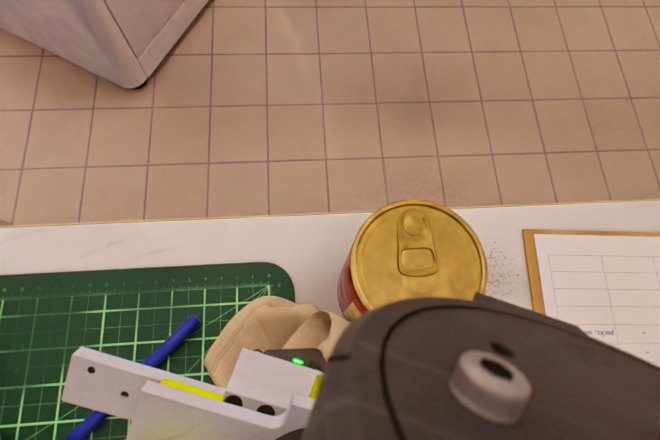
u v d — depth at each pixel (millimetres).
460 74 1517
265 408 151
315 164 1368
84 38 1177
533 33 1599
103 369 157
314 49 1509
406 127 1434
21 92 1378
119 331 324
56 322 323
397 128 1430
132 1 1183
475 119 1462
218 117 1398
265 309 321
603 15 1653
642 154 1463
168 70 1441
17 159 1306
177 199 1299
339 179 1357
